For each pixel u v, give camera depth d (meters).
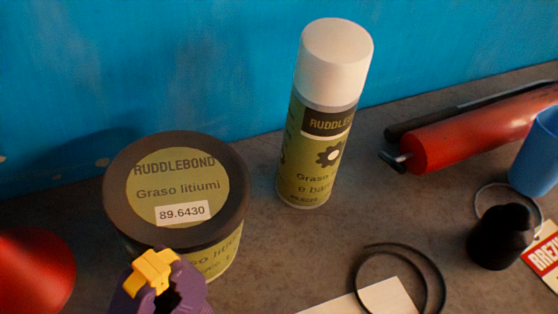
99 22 0.480
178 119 0.615
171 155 0.532
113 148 0.608
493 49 0.762
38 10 0.449
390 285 0.580
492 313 0.573
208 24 0.530
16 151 0.555
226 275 0.567
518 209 0.557
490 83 0.795
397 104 0.748
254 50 0.580
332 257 0.593
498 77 0.805
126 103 0.565
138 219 0.486
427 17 0.653
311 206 0.626
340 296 0.566
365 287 0.575
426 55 0.710
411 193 0.658
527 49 0.798
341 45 0.472
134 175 0.513
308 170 0.572
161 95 0.576
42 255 0.518
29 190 0.606
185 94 0.589
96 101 0.547
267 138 0.686
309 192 0.602
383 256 0.601
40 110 0.528
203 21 0.524
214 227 0.489
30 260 0.504
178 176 0.518
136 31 0.502
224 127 0.658
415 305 0.569
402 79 0.730
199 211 0.497
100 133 0.583
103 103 0.553
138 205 0.494
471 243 0.603
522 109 0.688
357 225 0.622
